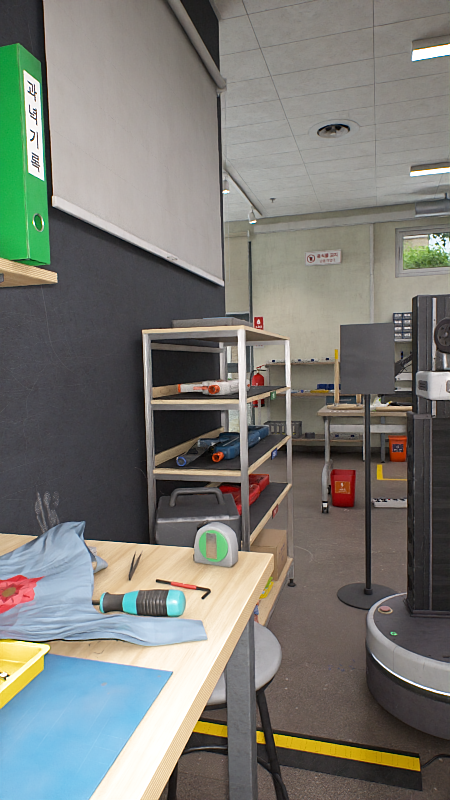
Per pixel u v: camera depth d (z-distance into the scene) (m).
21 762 0.423
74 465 1.408
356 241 6.129
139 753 0.432
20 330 1.198
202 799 1.326
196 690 0.514
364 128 3.998
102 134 1.521
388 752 1.442
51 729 0.461
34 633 0.606
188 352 2.256
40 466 1.267
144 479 1.828
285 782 1.373
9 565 0.808
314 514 3.786
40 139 0.846
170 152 2.023
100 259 1.544
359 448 6.286
